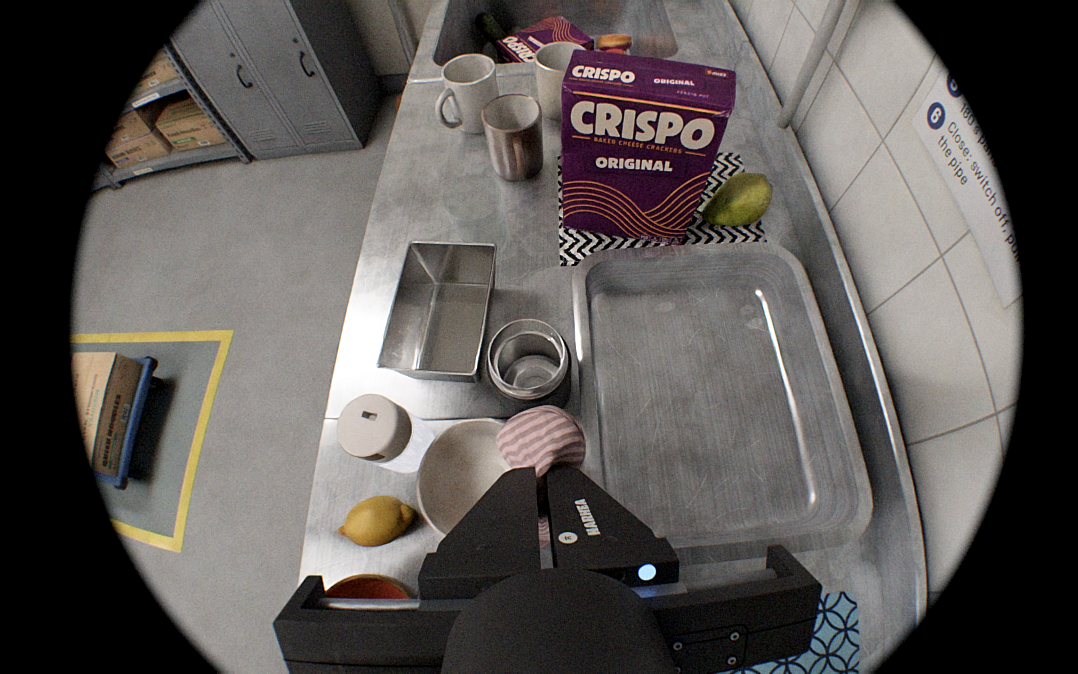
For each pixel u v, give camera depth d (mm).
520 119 592
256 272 1657
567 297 522
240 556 1186
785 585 103
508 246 560
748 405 451
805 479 413
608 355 484
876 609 352
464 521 148
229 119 1708
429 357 493
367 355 501
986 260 278
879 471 384
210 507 1254
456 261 501
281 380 1442
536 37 1033
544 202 590
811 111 524
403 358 461
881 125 395
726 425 443
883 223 408
